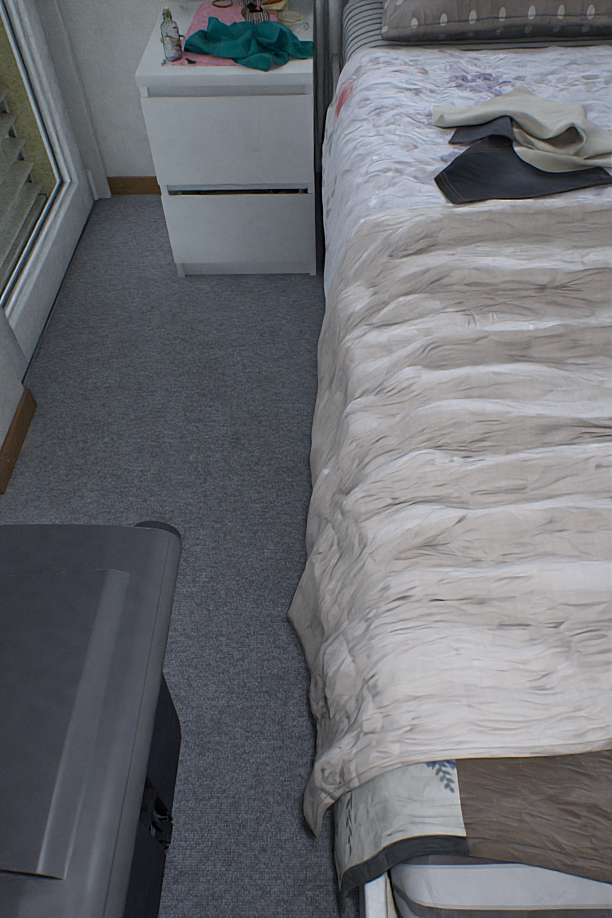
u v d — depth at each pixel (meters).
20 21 1.709
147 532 0.679
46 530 0.673
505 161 1.076
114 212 2.164
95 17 1.844
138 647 0.604
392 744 0.544
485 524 0.615
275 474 1.462
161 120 1.570
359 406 0.777
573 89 1.262
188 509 1.407
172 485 1.448
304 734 1.110
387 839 0.531
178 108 1.549
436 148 1.140
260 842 1.012
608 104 1.217
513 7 1.412
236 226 1.782
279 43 1.541
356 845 0.591
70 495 1.437
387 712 0.557
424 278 0.869
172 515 1.398
